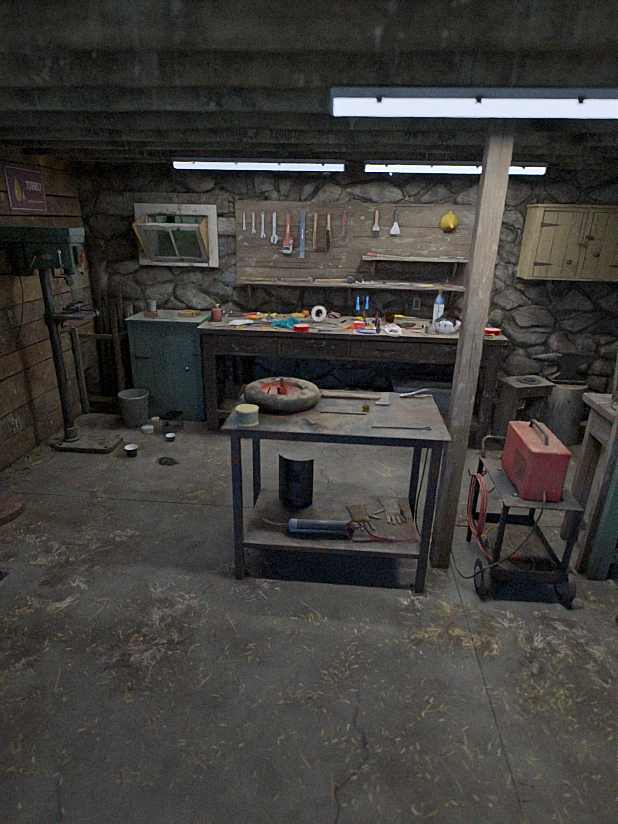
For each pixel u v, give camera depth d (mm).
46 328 3954
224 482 3443
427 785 1623
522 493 2268
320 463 3746
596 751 1740
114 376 4941
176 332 4174
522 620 2307
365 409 2399
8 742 1725
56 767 1650
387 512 2701
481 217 2007
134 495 3261
